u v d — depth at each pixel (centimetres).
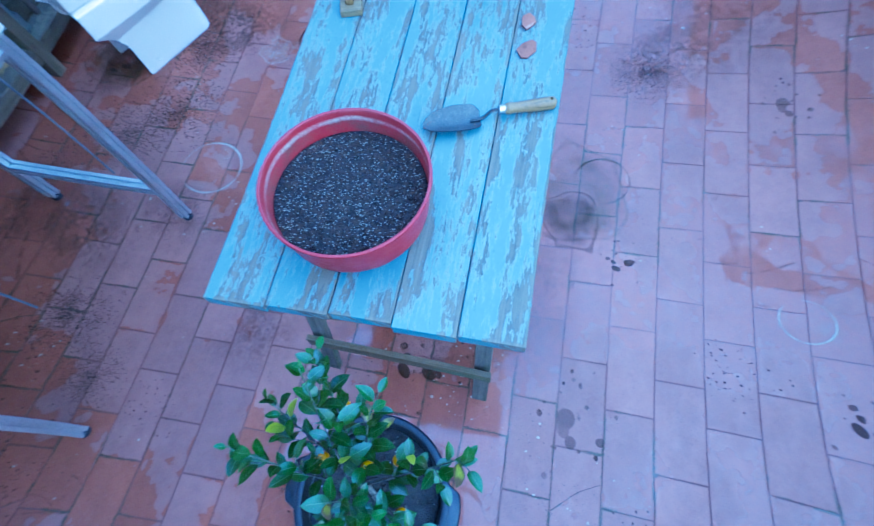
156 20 235.1
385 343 183.3
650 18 233.2
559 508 157.8
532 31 134.9
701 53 222.7
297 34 249.7
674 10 233.5
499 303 105.6
